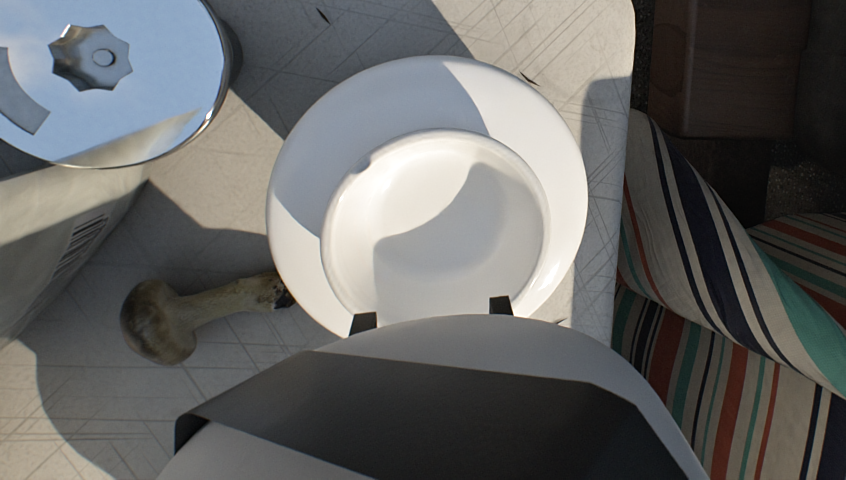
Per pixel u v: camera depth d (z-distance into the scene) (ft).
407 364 0.180
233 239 0.731
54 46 0.480
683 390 1.352
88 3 0.477
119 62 0.507
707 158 2.619
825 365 0.792
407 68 0.497
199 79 0.510
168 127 0.508
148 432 0.734
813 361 0.805
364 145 0.487
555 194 0.548
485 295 0.499
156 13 0.493
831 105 1.482
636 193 1.257
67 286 0.679
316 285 0.495
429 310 0.487
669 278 1.071
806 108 1.590
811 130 1.564
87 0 0.477
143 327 0.616
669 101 1.643
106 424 0.718
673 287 1.058
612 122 0.868
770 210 3.705
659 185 1.223
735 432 1.130
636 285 1.162
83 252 0.609
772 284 0.918
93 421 0.713
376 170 0.455
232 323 0.746
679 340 1.419
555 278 0.568
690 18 1.536
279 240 0.484
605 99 0.859
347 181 0.427
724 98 1.593
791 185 3.727
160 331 0.627
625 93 0.869
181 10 0.498
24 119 0.477
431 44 0.771
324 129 0.480
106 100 0.491
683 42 1.562
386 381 0.171
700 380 1.289
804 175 3.747
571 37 0.829
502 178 0.513
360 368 0.188
